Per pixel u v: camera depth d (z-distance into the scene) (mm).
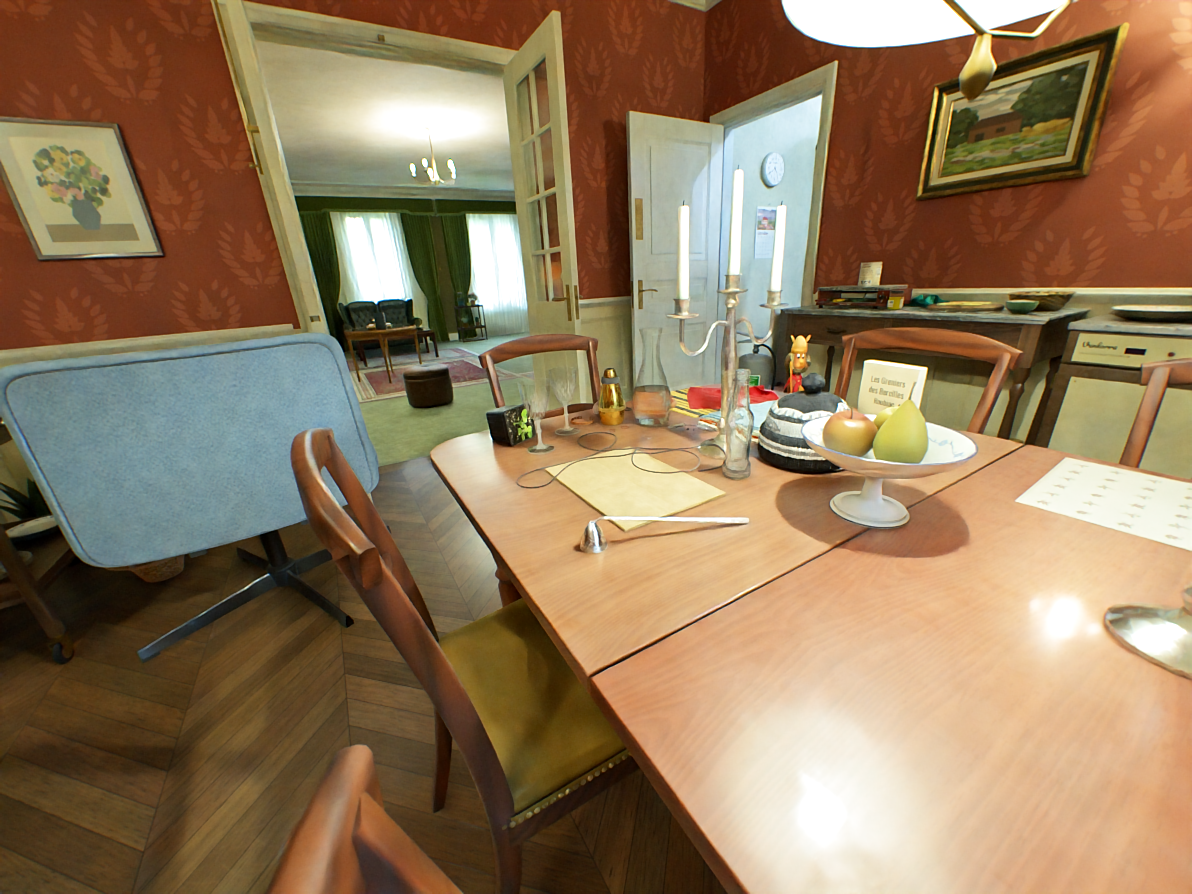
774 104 2883
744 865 289
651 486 815
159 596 1825
